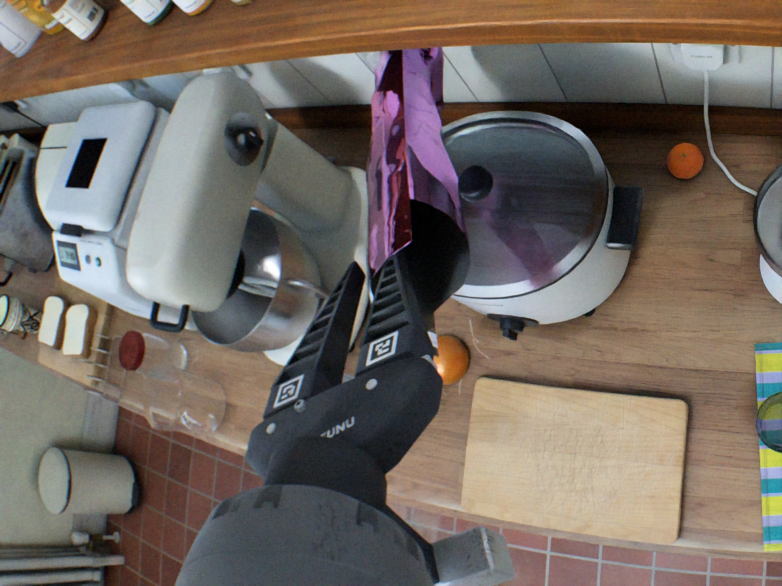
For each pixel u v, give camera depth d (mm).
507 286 636
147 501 1473
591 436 738
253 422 752
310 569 134
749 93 828
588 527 696
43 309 817
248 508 144
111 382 729
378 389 234
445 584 236
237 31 368
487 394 757
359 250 816
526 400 754
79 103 848
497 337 803
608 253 718
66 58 386
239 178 598
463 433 755
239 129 591
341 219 832
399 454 227
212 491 1510
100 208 578
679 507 706
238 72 767
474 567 241
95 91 806
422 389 239
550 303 698
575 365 788
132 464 1506
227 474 1536
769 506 717
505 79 819
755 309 811
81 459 1267
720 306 814
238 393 768
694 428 757
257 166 633
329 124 926
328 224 817
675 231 853
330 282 797
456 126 710
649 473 721
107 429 1520
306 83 824
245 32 366
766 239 674
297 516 149
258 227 728
